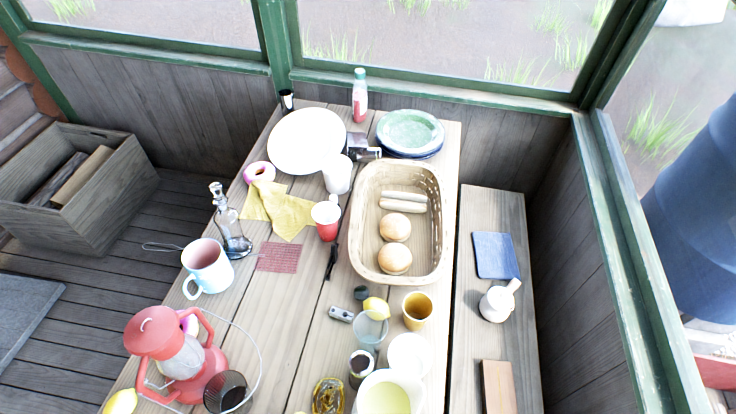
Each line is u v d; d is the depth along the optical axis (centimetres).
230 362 89.5
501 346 123.9
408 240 113.3
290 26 151.7
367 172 119.6
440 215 113.9
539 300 162.2
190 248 96.3
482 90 158.2
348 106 154.9
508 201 164.4
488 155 179.3
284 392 85.9
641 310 98.0
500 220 157.5
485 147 176.1
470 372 118.3
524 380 117.5
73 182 182.7
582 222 134.1
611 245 110.8
